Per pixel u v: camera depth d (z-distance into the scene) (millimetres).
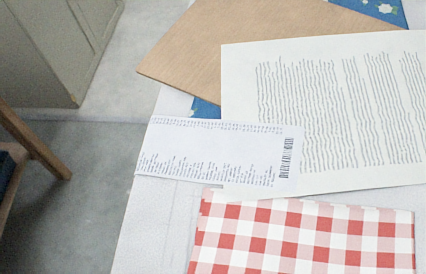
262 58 485
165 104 462
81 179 1921
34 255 1731
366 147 426
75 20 1981
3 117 1441
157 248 381
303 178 413
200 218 395
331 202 404
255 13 523
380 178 412
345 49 492
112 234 1788
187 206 402
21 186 1902
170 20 2440
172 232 389
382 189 410
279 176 414
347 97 457
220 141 434
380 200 404
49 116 2104
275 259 374
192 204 403
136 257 377
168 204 403
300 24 513
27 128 1554
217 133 438
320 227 388
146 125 2068
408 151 428
